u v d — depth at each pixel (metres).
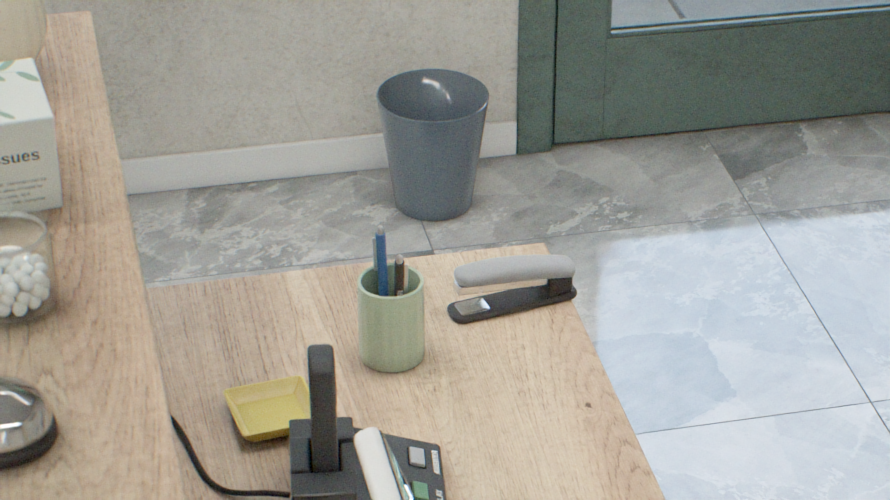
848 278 3.989
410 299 2.366
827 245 4.075
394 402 2.370
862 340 3.832
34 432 1.699
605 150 4.315
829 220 4.146
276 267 3.928
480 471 2.281
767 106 4.397
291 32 4.019
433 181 4.011
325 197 4.126
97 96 2.176
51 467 1.705
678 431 3.597
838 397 3.694
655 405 3.651
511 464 2.293
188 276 3.892
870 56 4.397
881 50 4.396
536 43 4.157
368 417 2.346
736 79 4.341
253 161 4.133
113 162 2.076
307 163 4.168
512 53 4.171
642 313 3.866
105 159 2.079
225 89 4.047
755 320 3.866
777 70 4.355
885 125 4.451
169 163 4.087
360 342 2.414
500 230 4.062
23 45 2.137
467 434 2.331
